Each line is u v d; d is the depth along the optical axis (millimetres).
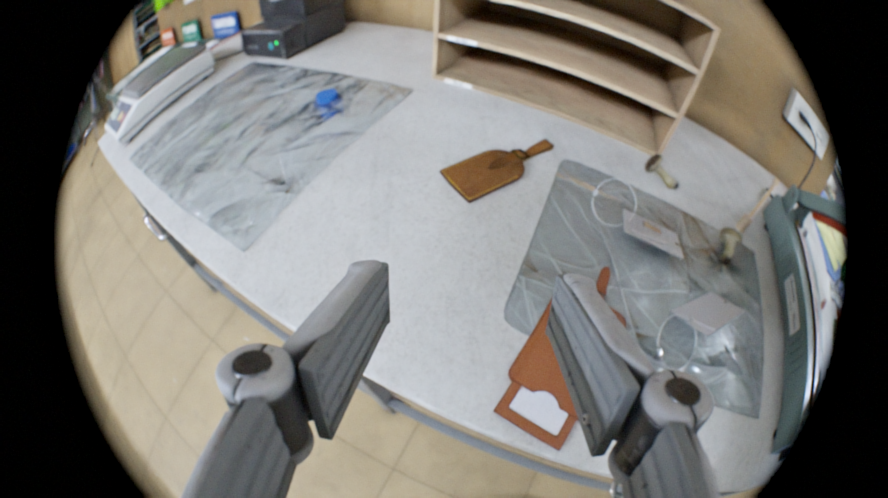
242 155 380
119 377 770
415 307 273
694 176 424
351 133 411
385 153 389
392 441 861
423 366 244
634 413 56
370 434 867
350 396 76
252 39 547
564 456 205
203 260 283
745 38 344
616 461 57
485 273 298
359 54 579
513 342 260
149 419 722
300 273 284
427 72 532
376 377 236
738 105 464
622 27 355
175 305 1027
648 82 422
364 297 88
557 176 385
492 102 479
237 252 291
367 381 528
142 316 965
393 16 694
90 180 1461
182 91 495
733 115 487
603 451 61
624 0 433
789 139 412
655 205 372
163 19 941
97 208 1289
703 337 265
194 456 704
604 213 354
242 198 334
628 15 445
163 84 435
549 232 331
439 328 264
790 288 265
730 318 241
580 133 450
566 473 672
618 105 510
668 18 412
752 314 281
